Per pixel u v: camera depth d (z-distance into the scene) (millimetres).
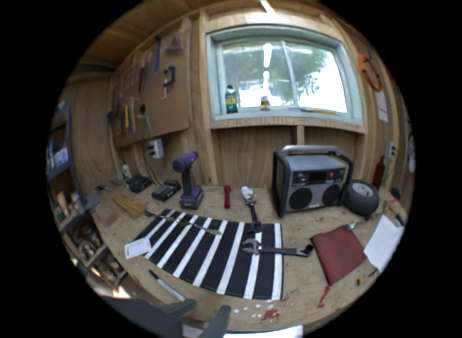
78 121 337
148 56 444
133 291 308
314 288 101
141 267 172
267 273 187
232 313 92
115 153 978
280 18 215
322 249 186
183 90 496
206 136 578
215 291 151
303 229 294
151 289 116
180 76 471
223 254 259
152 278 152
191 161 462
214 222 388
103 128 748
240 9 264
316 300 64
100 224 264
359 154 399
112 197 529
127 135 721
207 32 356
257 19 260
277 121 470
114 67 520
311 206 353
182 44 389
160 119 585
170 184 607
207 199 538
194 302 68
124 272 439
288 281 150
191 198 455
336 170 293
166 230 341
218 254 260
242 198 523
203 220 400
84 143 494
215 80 525
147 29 306
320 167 308
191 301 66
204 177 770
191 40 455
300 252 212
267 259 227
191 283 167
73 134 300
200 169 758
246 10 263
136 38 326
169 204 503
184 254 254
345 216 266
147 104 575
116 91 581
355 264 80
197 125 663
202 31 354
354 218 233
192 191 473
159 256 230
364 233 148
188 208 460
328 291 68
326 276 111
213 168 627
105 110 713
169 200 537
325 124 405
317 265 159
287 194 332
